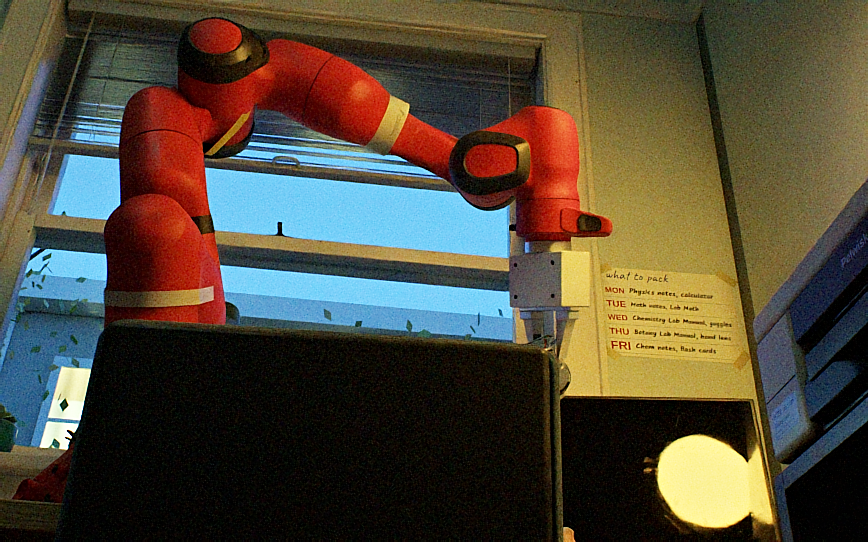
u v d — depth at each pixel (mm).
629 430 1485
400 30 2140
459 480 803
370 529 781
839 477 845
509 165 1292
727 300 1824
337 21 2127
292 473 800
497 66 2161
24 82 1926
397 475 803
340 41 2120
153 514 780
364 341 858
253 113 1379
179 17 2096
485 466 809
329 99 1333
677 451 1458
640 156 1999
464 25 2137
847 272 789
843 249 799
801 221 1610
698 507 1402
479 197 1325
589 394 1675
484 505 794
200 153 1262
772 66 1784
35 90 1967
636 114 2062
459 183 1318
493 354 857
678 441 1469
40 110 2008
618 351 1740
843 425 785
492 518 789
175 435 811
